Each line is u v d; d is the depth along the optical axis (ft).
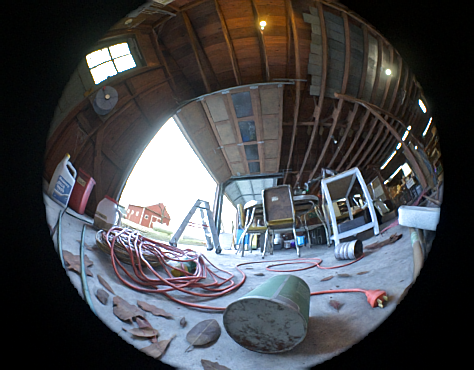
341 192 4.274
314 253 2.852
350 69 2.927
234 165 11.757
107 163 2.093
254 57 5.193
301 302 0.215
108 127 1.895
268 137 8.609
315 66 3.947
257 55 5.005
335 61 3.019
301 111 10.649
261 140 8.861
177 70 4.925
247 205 5.299
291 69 5.863
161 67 3.551
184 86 6.409
